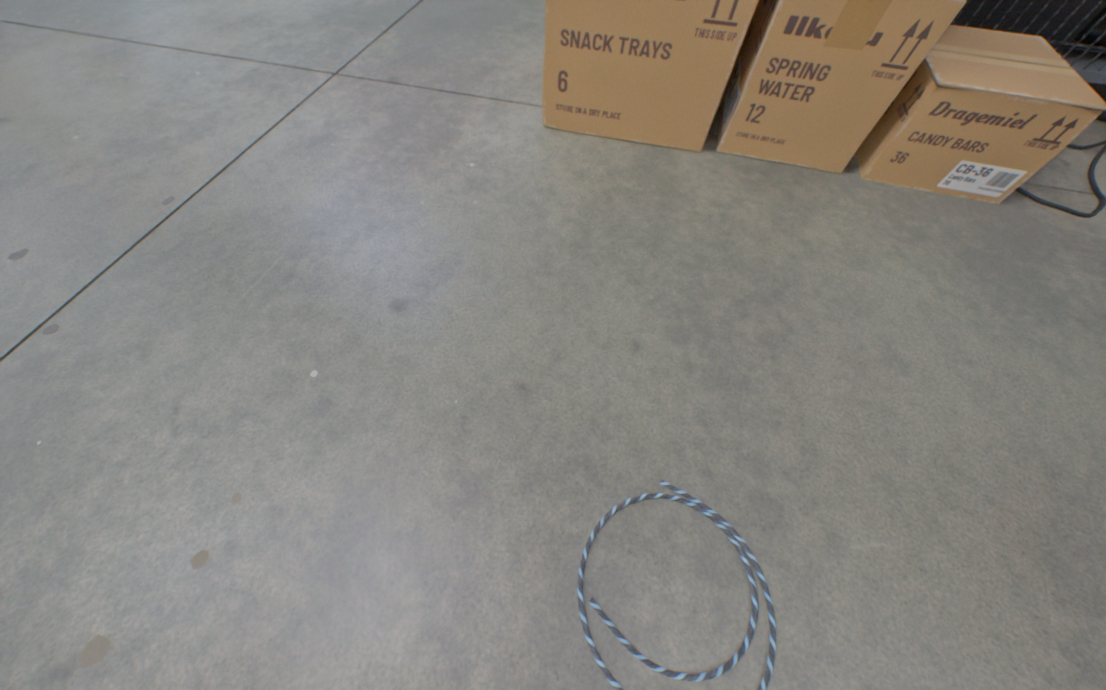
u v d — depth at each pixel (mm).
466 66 823
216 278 497
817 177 643
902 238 568
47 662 293
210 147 647
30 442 380
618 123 665
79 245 522
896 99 607
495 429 399
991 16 667
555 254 534
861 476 382
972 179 600
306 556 334
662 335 466
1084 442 406
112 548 334
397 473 373
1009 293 515
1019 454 398
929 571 339
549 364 441
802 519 360
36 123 672
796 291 508
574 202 594
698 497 368
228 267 507
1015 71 548
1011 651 311
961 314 494
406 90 763
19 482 361
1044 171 667
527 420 405
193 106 714
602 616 313
